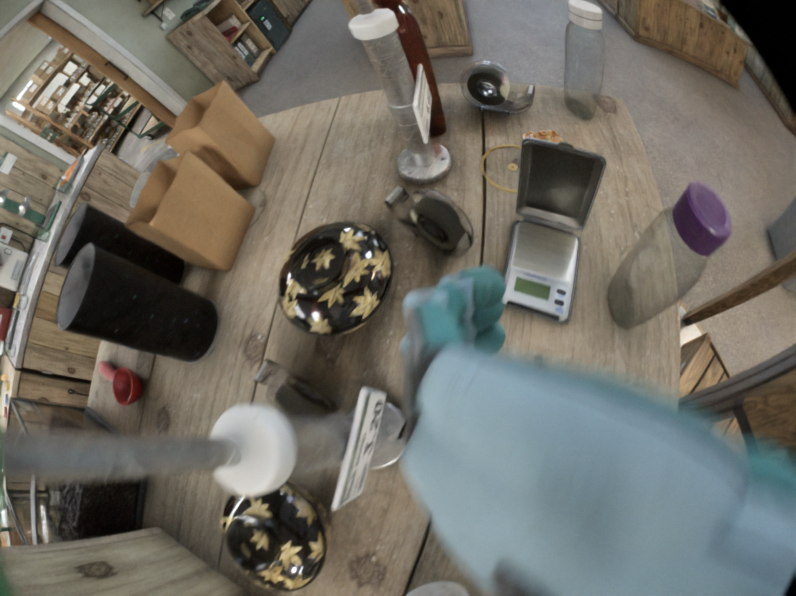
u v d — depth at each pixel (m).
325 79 1.851
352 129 0.411
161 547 0.359
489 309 0.124
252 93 2.238
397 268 0.334
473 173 0.315
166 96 2.005
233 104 0.379
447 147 0.336
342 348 0.343
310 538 0.241
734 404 0.173
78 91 2.864
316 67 1.951
